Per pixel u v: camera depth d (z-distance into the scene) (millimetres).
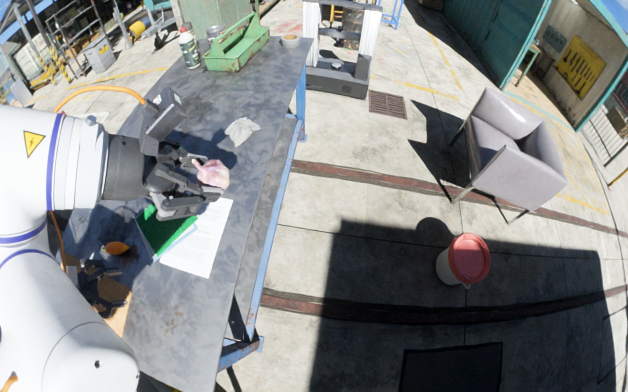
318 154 1859
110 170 180
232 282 567
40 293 83
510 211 1649
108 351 93
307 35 1860
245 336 1016
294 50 1120
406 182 1751
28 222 109
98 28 4182
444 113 2208
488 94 1355
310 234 1541
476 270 1179
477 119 1539
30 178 101
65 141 129
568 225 1573
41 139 106
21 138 87
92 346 84
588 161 2167
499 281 1357
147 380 774
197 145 782
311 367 1140
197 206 270
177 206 237
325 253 1481
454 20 3971
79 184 149
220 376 1080
